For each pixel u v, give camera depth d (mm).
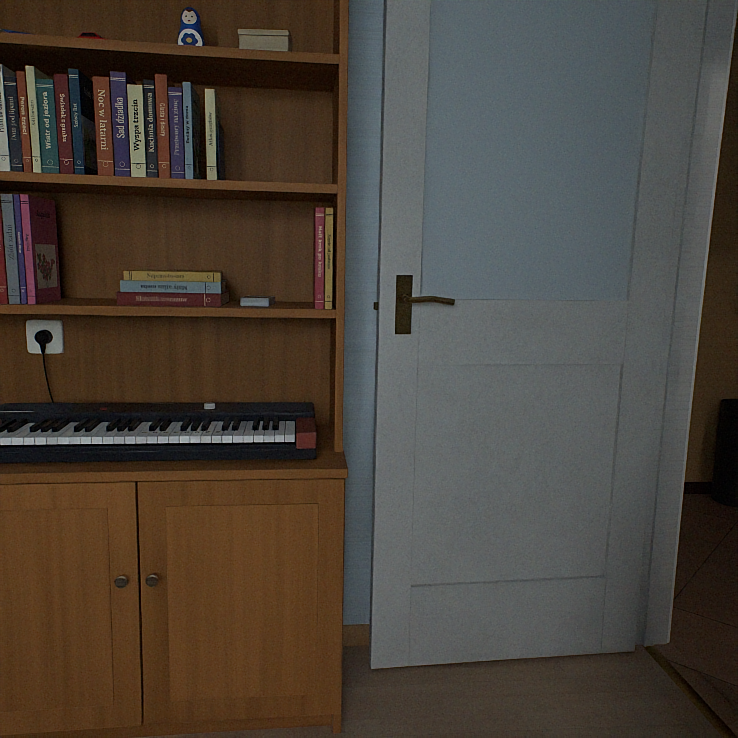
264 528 1521
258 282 1814
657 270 1822
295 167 1774
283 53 1483
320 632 1580
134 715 1567
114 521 1486
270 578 1542
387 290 1719
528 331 1796
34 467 1485
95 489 1470
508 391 1830
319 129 1764
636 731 1690
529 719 1718
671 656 2009
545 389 1846
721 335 3297
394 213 1689
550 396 1851
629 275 1822
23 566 1480
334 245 1665
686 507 3219
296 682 1592
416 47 1631
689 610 2274
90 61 1540
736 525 3018
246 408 1710
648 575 2022
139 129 1496
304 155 1771
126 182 1495
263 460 1563
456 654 1925
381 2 1738
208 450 1532
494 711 1744
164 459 1524
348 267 1842
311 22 1720
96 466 1498
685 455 1979
